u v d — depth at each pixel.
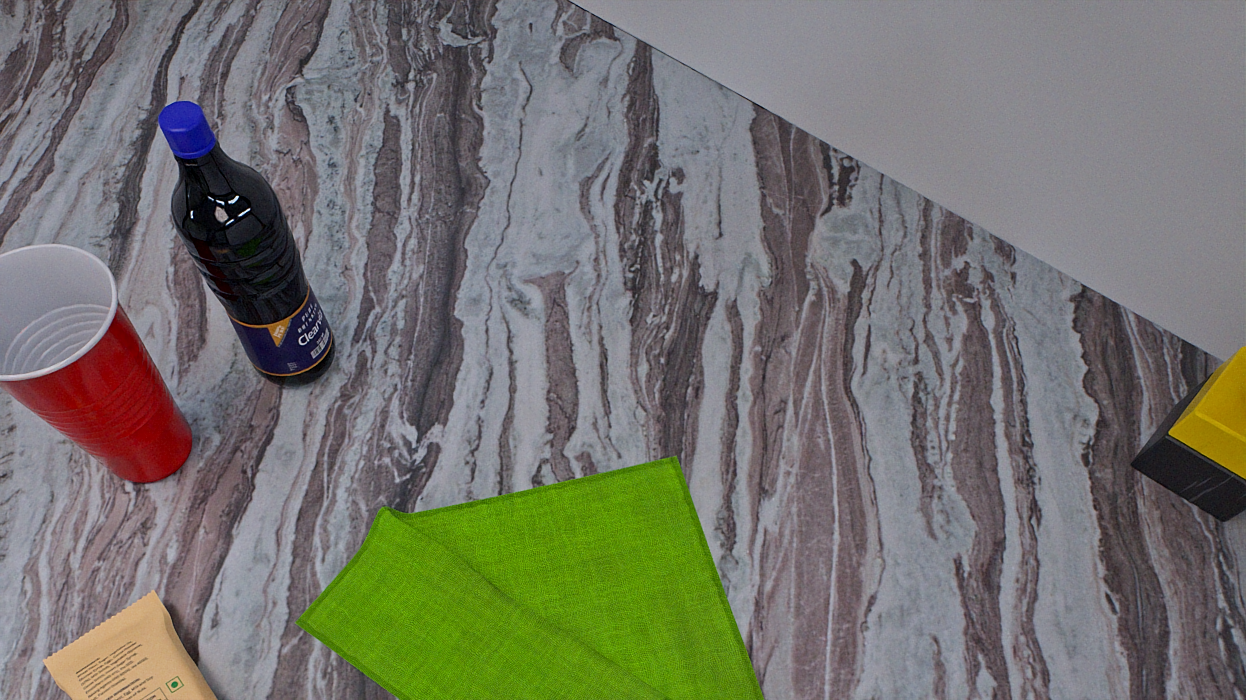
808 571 0.459
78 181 0.583
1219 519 0.464
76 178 0.584
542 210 0.563
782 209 0.558
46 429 0.506
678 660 0.440
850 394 0.502
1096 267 0.515
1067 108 0.462
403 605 0.455
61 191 0.580
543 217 0.560
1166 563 0.456
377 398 0.509
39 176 0.586
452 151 0.585
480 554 0.466
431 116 0.599
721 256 0.544
